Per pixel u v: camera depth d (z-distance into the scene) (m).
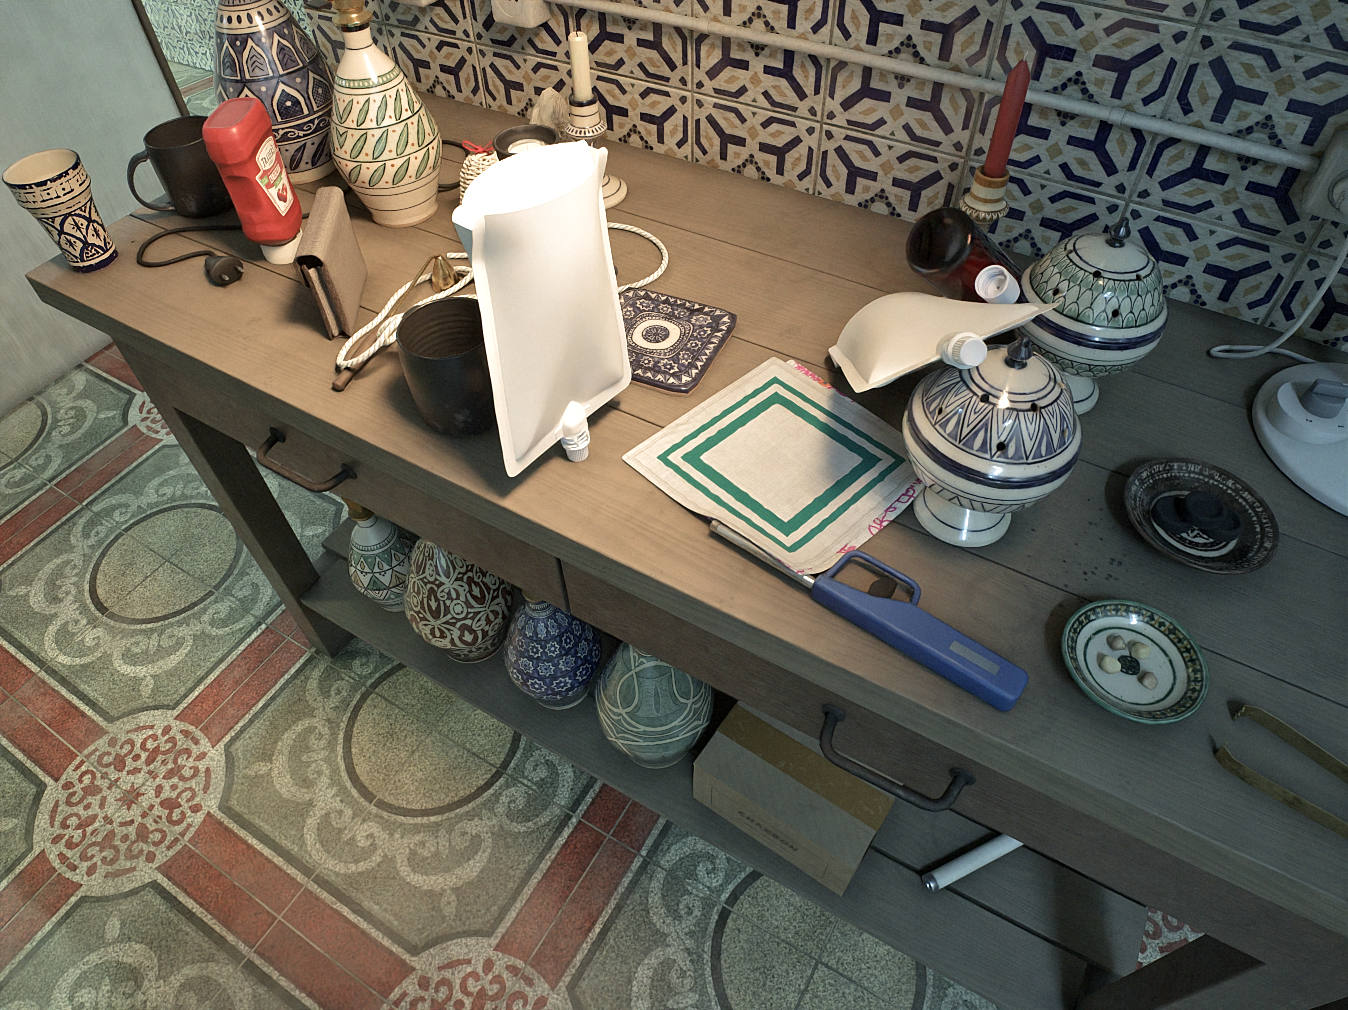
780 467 0.715
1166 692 0.563
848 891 1.104
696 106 1.015
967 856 1.107
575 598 0.790
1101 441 0.733
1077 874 1.110
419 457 0.734
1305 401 0.702
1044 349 0.693
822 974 1.216
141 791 1.409
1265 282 0.814
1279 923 0.561
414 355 0.679
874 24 0.844
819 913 1.272
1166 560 0.648
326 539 1.508
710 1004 1.193
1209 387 0.778
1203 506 0.645
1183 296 0.867
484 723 1.487
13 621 1.638
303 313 0.874
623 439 0.744
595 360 0.665
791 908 1.278
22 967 1.225
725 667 0.727
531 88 1.125
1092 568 0.644
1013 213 0.904
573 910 1.281
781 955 1.234
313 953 1.242
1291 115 0.710
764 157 1.016
